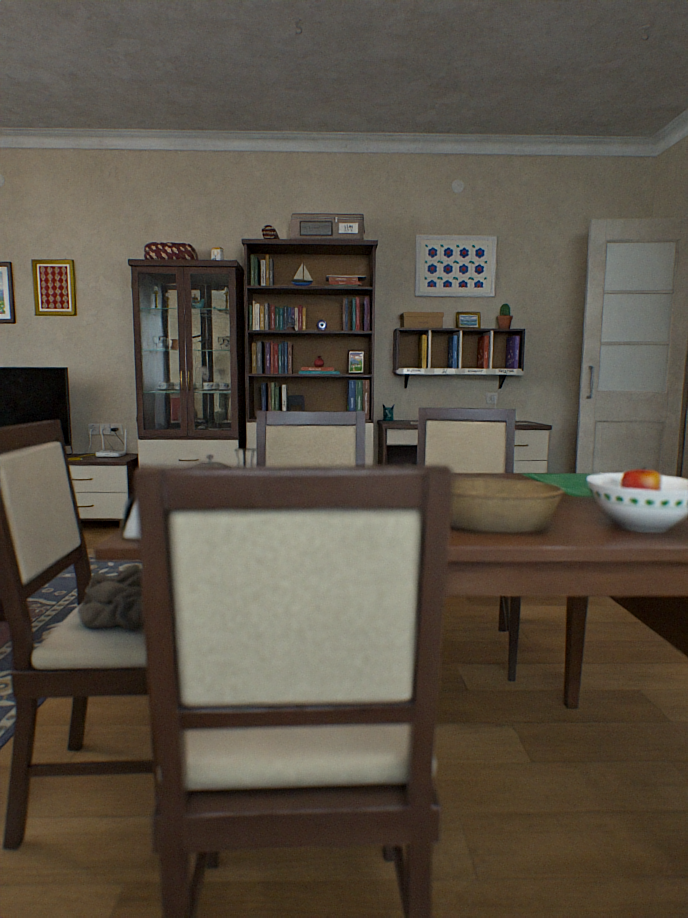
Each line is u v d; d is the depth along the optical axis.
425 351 4.239
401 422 4.219
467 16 2.813
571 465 4.593
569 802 1.486
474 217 4.335
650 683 2.077
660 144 4.210
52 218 4.278
